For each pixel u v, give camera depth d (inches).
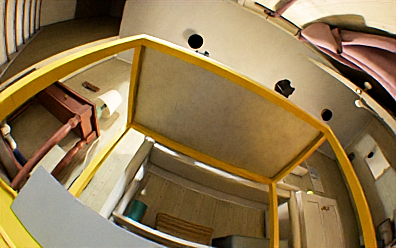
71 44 49.04
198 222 32.18
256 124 23.49
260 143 25.41
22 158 15.28
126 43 15.36
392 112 19.62
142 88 24.53
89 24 82.05
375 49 9.26
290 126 22.16
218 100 22.73
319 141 20.91
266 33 60.13
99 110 39.63
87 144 34.78
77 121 28.17
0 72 16.84
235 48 68.05
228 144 27.09
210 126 25.73
